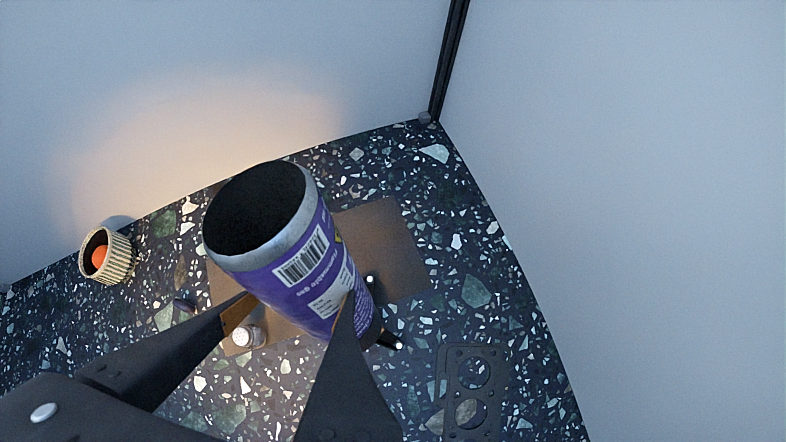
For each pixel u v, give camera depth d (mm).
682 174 211
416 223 672
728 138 147
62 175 339
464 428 488
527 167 511
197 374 476
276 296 126
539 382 534
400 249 640
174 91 383
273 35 398
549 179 461
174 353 79
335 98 615
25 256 408
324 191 688
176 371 77
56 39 178
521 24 362
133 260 544
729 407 164
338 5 397
